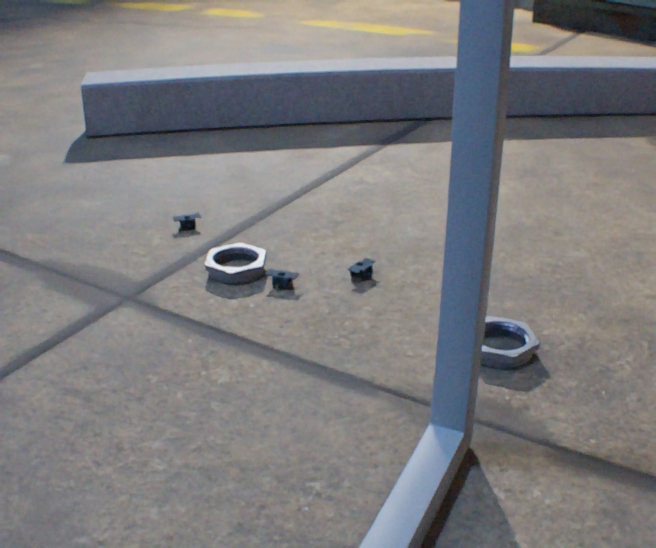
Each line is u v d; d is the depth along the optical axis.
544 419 0.542
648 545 0.437
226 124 1.089
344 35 1.656
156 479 0.490
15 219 0.835
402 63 1.119
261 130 1.090
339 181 0.924
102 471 0.495
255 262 0.715
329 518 0.462
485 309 0.466
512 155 1.008
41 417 0.541
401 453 0.513
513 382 0.581
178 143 1.045
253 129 1.094
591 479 0.488
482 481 0.489
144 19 1.854
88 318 0.657
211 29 1.725
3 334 0.635
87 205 0.866
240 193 0.893
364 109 1.109
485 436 0.527
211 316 0.662
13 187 0.916
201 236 0.796
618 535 0.445
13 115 1.177
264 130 1.090
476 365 0.477
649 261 0.751
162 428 0.534
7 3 2.185
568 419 0.542
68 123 1.132
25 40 1.686
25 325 0.647
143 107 1.059
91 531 0.449
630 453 0.508
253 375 0.589
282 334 0.638
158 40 1.632
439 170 0.957
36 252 0.766
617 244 0.783
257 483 0.488
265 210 0.851
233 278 0.703
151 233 0.802
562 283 0.712
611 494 0.475
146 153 1.012
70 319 0.656
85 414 0.545
